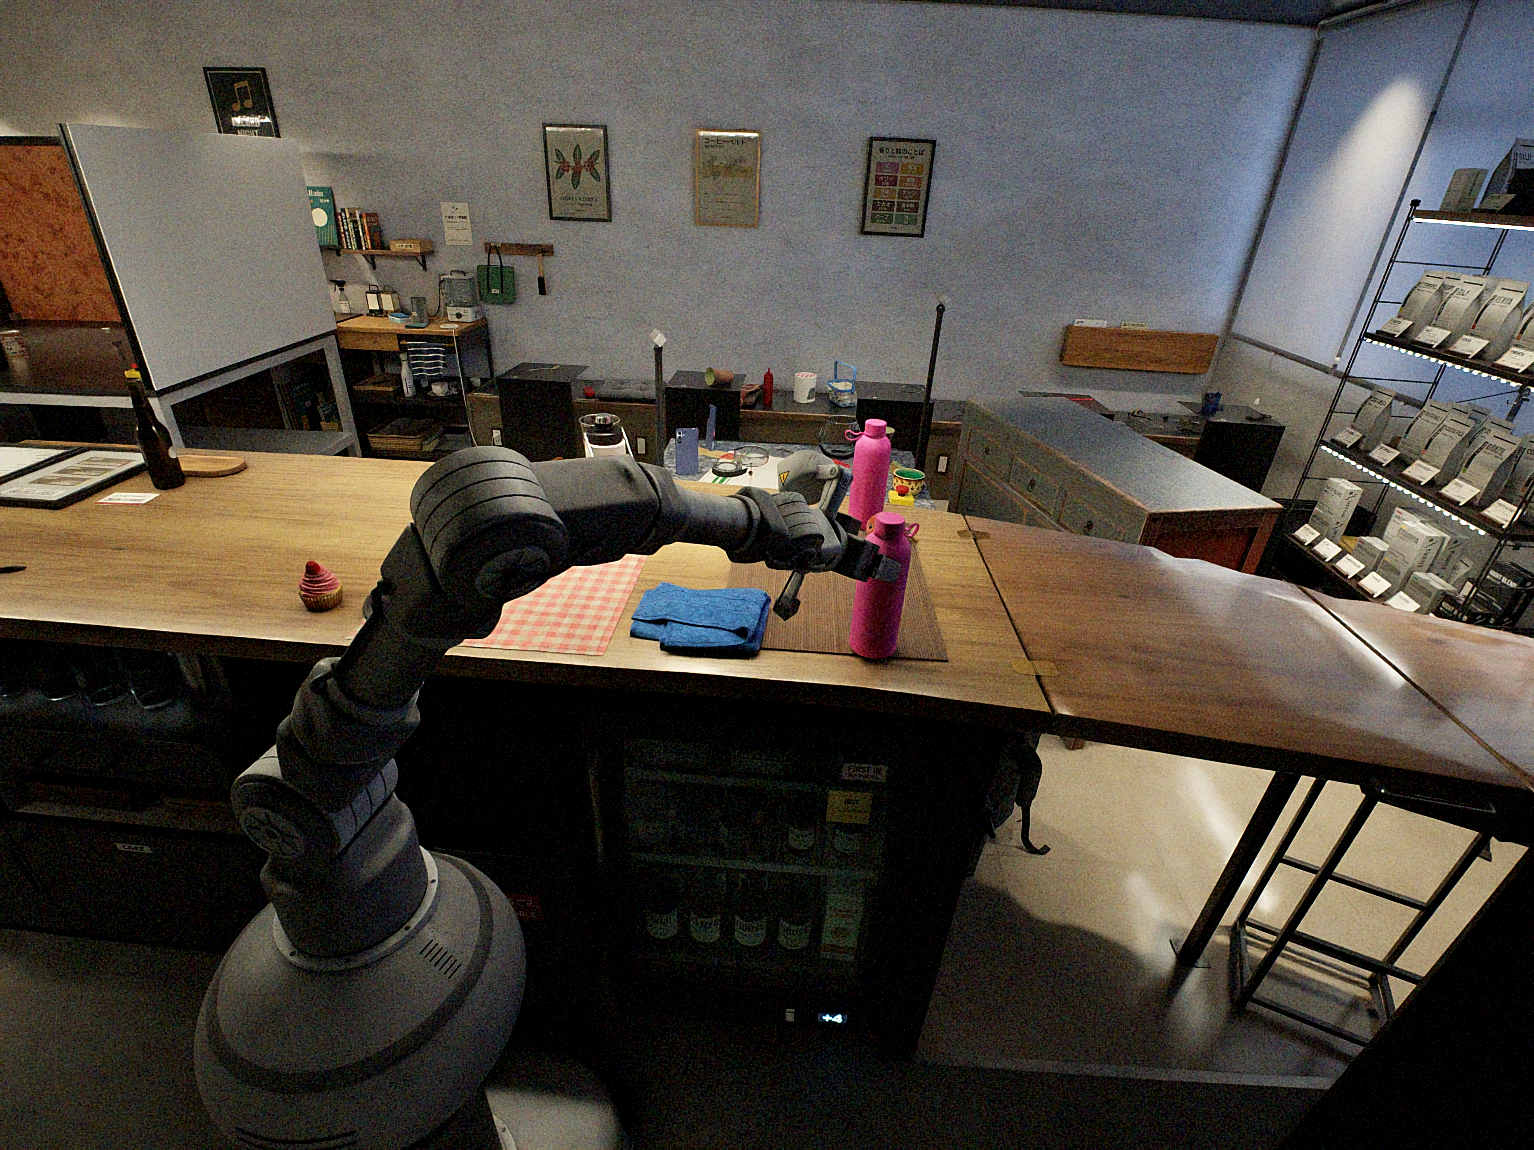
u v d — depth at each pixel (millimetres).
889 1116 1381
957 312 4098
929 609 1221
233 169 3030
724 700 1127
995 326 4121
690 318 4208
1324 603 1303
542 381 3433
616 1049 1471
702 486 1673
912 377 4291
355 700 588
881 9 3445
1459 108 2526
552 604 1191
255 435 3974
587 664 1054
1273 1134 1366
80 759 1271
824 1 3444
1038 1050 1500
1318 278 3234
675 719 1085
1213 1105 1412
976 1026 1541
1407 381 2528
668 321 4224
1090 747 2345
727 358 4307
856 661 1086
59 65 3750
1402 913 1818
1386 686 1080
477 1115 936
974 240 3913
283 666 1392
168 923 1499
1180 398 4246
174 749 1240
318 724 591
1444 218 2144
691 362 4332
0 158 3480
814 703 1058
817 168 3795
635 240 4022
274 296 3344
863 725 1083
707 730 1091
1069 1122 1380
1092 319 4067
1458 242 2516
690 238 4000
